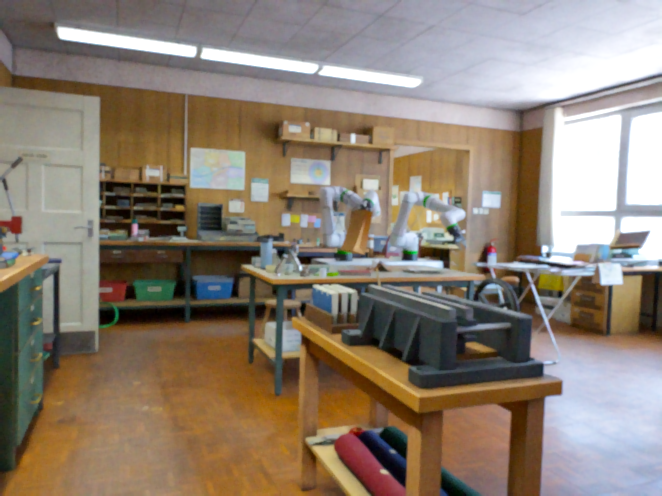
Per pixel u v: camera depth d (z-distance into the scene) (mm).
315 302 2089
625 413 3177
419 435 1302
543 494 2193
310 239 6604
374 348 1700
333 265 4251
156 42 4916
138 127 5781
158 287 5467
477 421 2979
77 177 4055
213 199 6130
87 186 4077
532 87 6324
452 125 7270
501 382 1375
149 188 5848
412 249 4773
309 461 2165
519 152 7723
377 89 6637
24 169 3910
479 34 4602
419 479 1303
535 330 5598
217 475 2273
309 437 2156
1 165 3850
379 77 5797
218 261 6196
